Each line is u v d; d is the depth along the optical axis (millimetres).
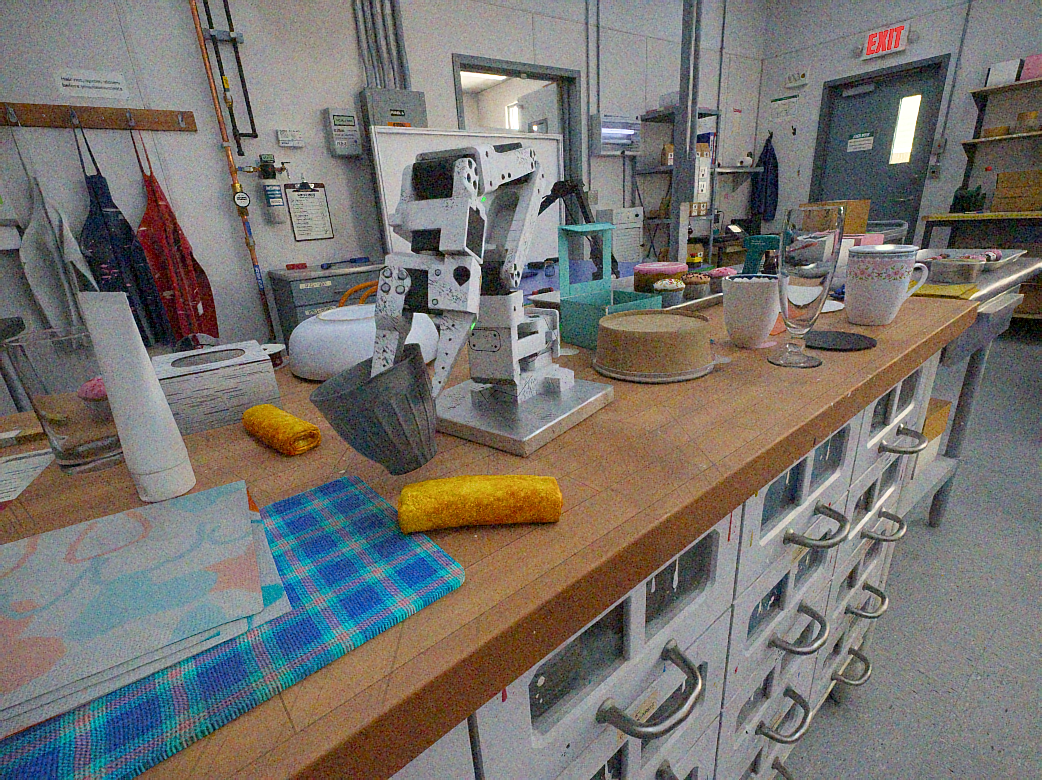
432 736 234
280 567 299
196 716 210
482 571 291
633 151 4307
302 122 2812
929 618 1363
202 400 520
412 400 345
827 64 4684
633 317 670
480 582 282
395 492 382
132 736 203
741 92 5047
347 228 3095
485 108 8896
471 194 336
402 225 349
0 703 217
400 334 344
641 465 397
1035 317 3479
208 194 2635
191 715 210
